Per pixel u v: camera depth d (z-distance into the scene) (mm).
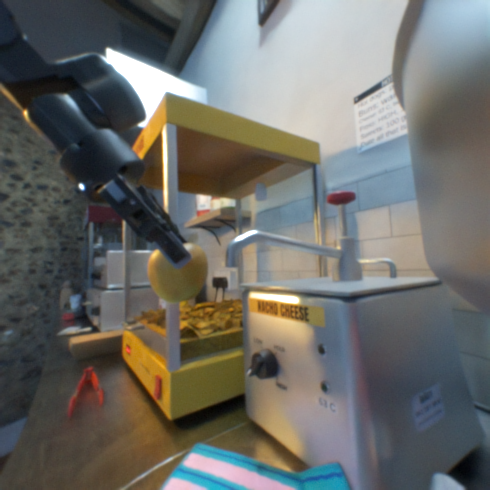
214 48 1377
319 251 409
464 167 113
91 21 1840
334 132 757
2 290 2119
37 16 1883
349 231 703
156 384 466
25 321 2167
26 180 2250
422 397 333
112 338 820
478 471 366
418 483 301
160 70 1930
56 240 2313
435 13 140
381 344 298
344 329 283
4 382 2109
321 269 663
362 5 705
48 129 284
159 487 326
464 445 365
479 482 353
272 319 377
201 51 1508
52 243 2292
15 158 2234
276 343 370
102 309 1089
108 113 305
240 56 1172
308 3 853
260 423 396
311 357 318
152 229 261
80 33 1921
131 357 658
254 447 373
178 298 302
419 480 303
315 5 829
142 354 571
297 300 337
